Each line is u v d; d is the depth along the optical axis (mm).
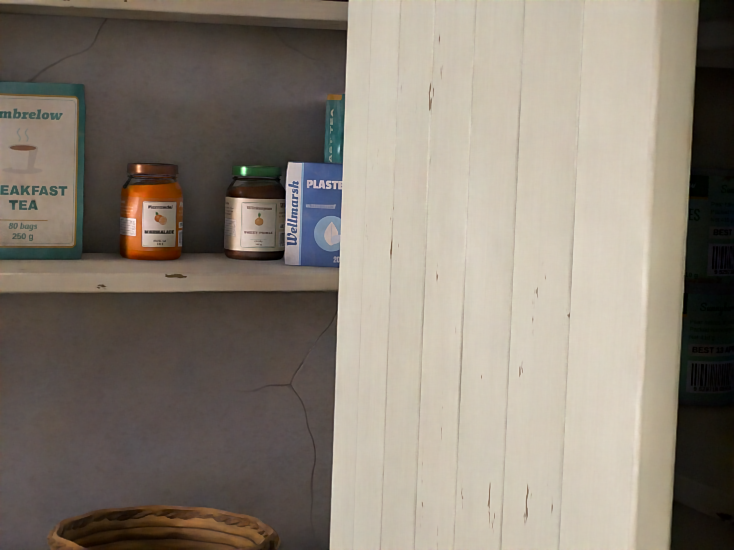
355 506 1590
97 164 2184
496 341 1148
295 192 2102
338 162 2191
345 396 1650
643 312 888
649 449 894
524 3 1102
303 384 2311
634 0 905
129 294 2221
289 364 2301
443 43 1300
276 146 2268
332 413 2328
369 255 1548
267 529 2009
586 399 968
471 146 1218
